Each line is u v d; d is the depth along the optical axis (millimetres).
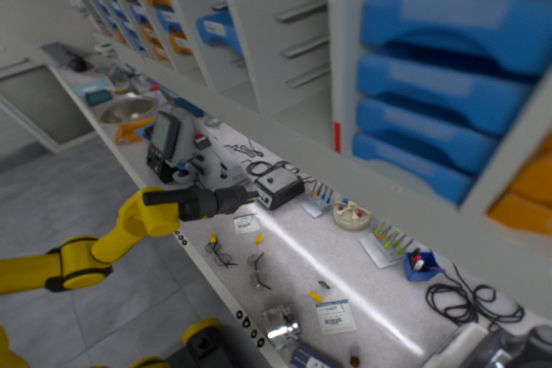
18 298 1905
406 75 274
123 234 612
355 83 340
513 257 310
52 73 2788
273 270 832
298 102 567
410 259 727
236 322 1583
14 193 2790
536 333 371
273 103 530
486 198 281
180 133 846
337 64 313
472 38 225
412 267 721
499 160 245
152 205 565
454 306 682
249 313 751
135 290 1819
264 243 905
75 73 2475
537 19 179
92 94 2040
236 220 987
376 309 712
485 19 200
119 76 2188
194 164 1011
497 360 441
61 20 2597
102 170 2856
